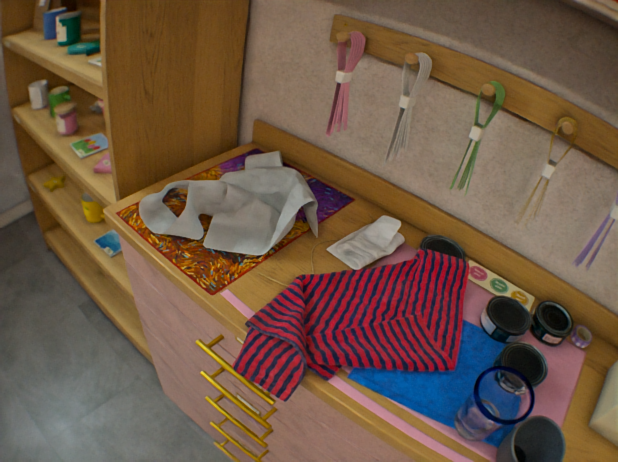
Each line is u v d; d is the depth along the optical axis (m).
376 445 0.560
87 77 0.701
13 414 1.130
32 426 1.121
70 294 1.618
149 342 1.038
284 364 0.535
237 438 0.997
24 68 1.210
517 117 0.595
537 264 0.687
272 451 0.875
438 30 0.601
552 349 0.612
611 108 0.479
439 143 0.712
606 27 0.418
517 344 0.572
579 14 0.436
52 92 1.188
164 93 0.766
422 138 0.729
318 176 0.909
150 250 0.674
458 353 0.588
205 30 0.747
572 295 0.650
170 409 1.321
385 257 0.738
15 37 1.028
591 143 0.515
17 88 1.234
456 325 0.625
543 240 0.664
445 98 0.661
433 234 0.797
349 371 0.552
